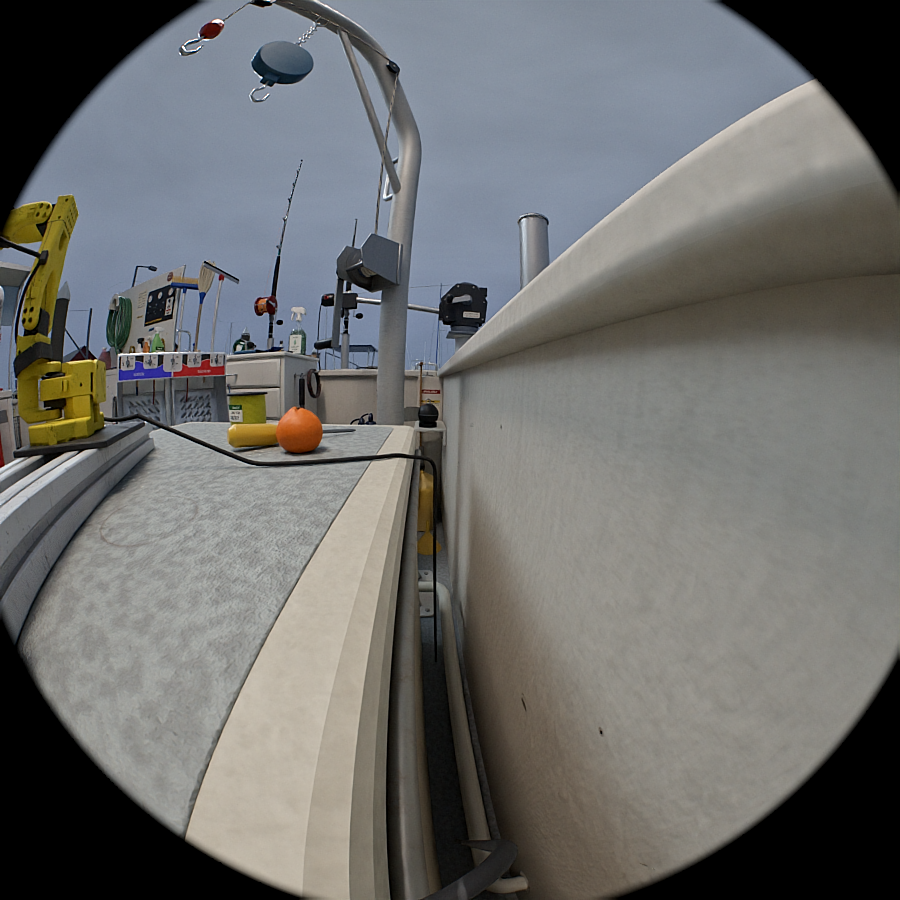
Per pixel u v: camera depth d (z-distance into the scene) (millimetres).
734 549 55
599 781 58
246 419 392
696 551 71
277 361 1104
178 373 656
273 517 148
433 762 287
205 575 82
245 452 280
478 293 1235
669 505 89
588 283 100
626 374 119
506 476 319
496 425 371
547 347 211
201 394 873
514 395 296
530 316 168
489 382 414
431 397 1496
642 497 106
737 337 57
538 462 228
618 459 125
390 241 612
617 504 123
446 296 1221
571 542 165
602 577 126
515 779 152
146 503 118
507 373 322
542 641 184
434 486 364
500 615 307
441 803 187
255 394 397
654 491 98
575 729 104
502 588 309
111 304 963
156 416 710
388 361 718
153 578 64
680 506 83
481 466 463
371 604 97
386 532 157
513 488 292
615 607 110
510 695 231
